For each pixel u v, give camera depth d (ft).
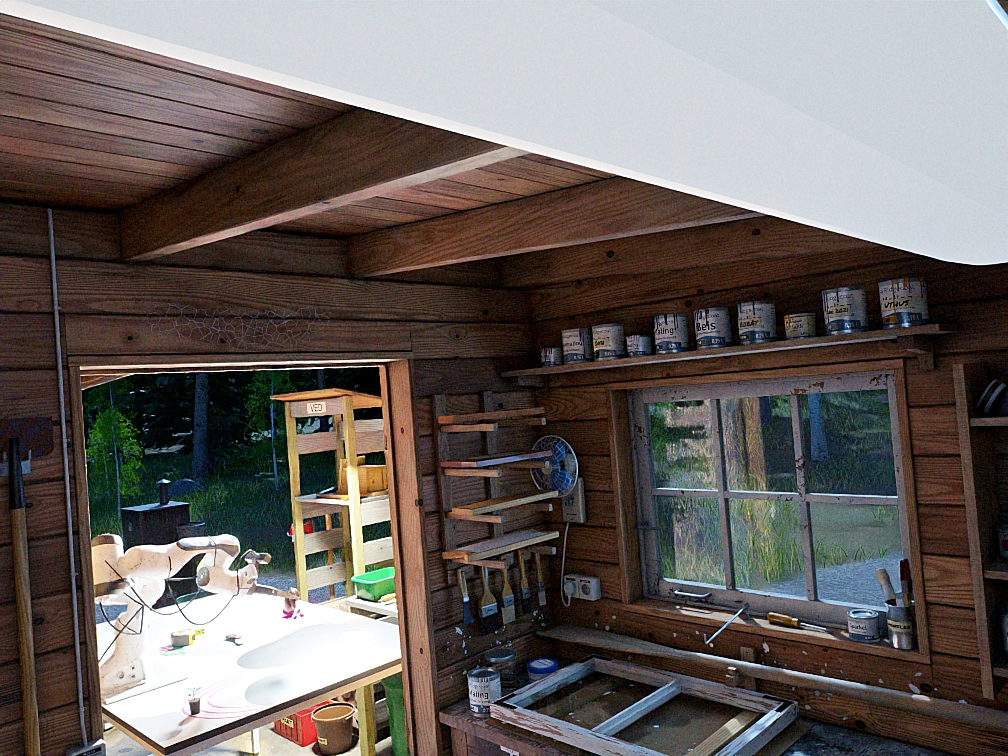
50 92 3.386
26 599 5.183
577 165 4.905
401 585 8.010
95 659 5.569
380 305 7.678
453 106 1.054
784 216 2.094
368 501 13.951
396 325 7.804
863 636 6.631
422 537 7.814
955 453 6.056
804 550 7.312
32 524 5.366
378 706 13.683
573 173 5.114
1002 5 1.326
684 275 7.732
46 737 5.334
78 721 5.483
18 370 5.377
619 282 8.306
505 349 8.929
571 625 8.877
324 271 7.350
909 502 6.289
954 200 1.922
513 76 0.971
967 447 5.376
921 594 6.251
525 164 4.845
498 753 7.316
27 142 4.135
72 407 5.582
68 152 4.347
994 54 1.404
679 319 7.293
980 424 5.328
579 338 8.131
